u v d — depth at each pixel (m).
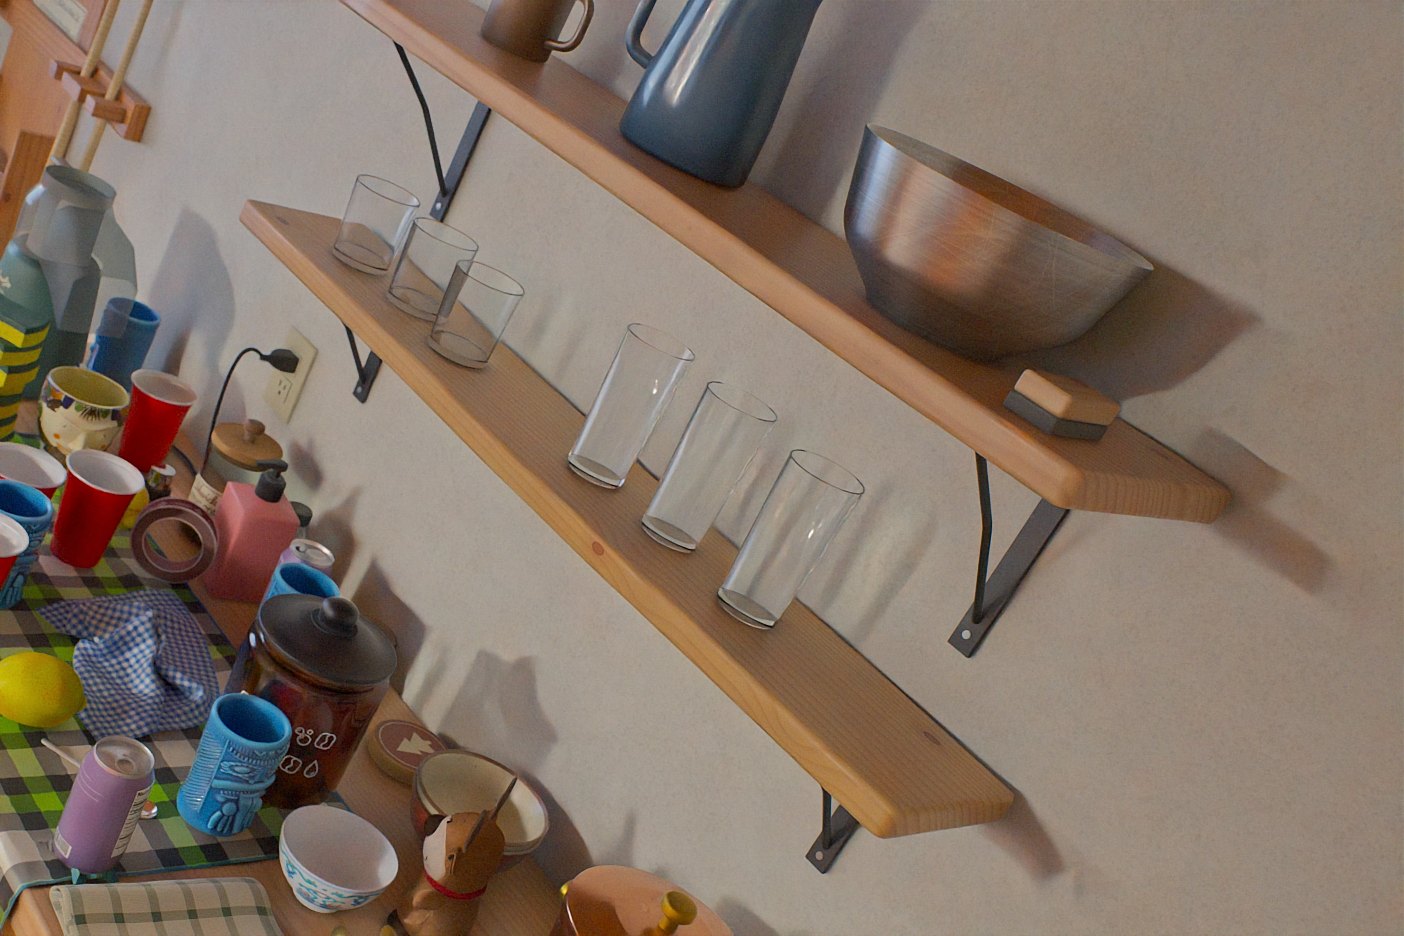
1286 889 1.150
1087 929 1.262
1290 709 1.152
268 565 1.933
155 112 2.401
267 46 2.178
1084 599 1.272
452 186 1.864
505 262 1.801
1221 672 1.190
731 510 1.545
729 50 1.354
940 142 1.383
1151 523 1.233
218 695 1.749
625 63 1.670
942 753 1.308
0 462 1.792
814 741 1.234
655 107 1.390
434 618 1.876
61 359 2.169
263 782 1.515
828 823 1.408
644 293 1.640
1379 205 1.117
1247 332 1.183
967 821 1.264
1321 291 1.144
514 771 1.765
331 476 2.038
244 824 1.542
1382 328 1.113
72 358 2.186
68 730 1.586
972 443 1.071
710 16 1.357
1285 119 1.167
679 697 1.588
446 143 1.885
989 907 1.327
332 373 2.043
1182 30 1.226
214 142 2.273
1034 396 1.077
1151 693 1.229
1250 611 1.175
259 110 2.188
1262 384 1.173
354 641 1.577
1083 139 1.284
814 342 1.477
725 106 1.368
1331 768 1.130
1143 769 1.232
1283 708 1.156
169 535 2.020
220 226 2.255
